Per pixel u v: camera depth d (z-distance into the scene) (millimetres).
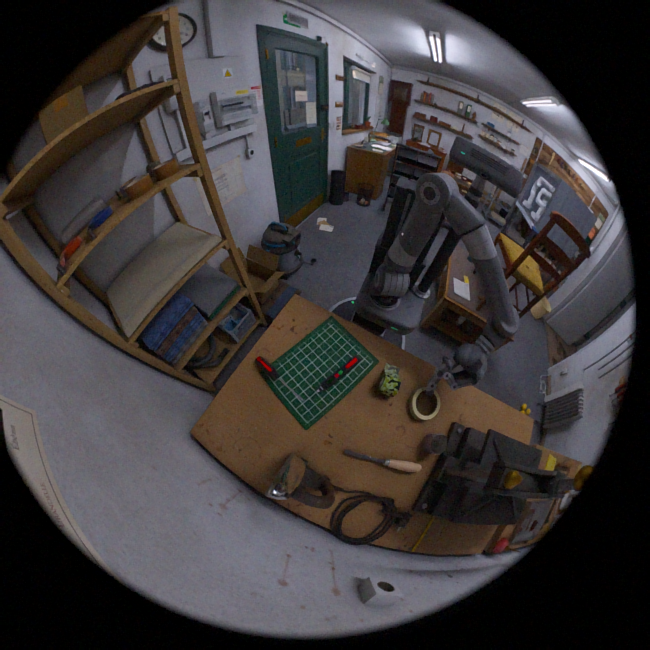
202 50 352
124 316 636
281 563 144
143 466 206
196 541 120
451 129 2329
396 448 431
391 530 282
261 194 1542
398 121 2760
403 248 550
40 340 148
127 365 526
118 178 550
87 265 593
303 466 369
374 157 2160
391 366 565
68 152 187
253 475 408
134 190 411
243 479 399
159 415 442
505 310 329
